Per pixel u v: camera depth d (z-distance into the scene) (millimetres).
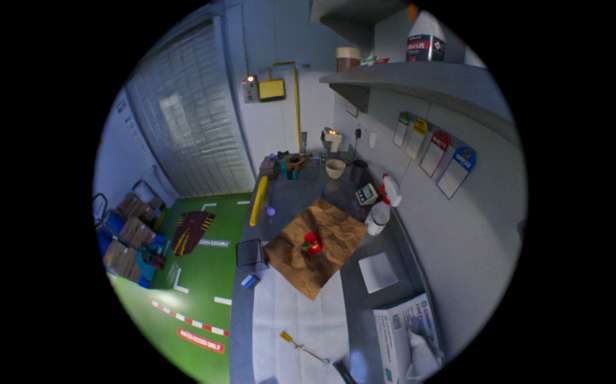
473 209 161
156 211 1472
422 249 325
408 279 324
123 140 800
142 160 1185
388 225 482
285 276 361
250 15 452
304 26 612
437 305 208
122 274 424
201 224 1465
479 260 128
